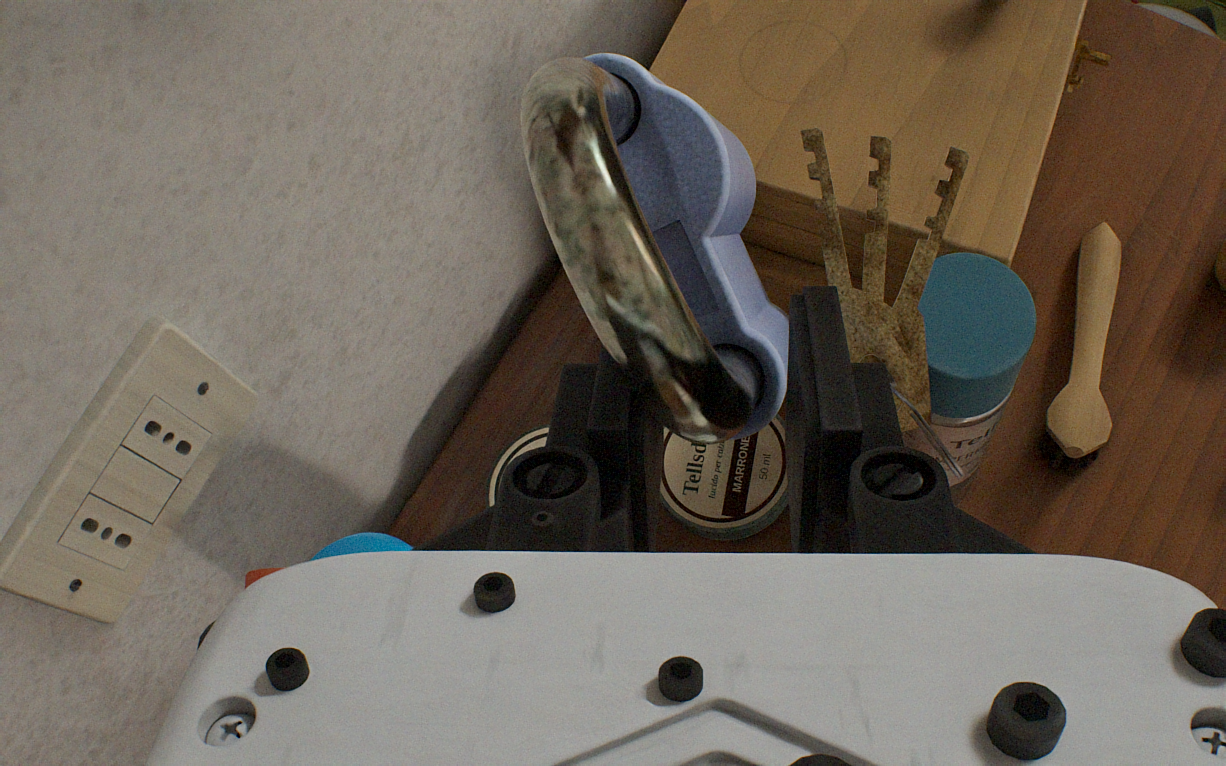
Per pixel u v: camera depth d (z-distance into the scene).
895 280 0.494
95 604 0.398
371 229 0.473
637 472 0.139
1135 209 0.575
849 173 0.463
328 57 0.397
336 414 0.513
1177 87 0.600
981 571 0.093
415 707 0.084
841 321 0.153
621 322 0.131
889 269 0.487
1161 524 0.507
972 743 0.077
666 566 0.096
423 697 0.085
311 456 0.510
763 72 0.492
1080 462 0.517
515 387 0.603
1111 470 0.523
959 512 0.129
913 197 0.453
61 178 0.312
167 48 0.326
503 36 0.492
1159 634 0.085
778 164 0.471
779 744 0.078
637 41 0.610
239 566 0.494
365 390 0.527
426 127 0.474
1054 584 0.090
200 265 0.387
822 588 0.092
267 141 0.389
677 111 0.173
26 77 0.283
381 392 0.541
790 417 0.165
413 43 0.437
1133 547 0.506
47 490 0.354
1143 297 0.555
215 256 0.392
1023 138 0.454
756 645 0.087
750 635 0.088
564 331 0.611
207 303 0.399
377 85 0.430
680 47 0.506
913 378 0.214
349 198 0.449
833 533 0.132
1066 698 0.080
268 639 0.092
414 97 0.456
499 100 0.515
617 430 0.134
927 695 0.081
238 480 0.466
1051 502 0.523
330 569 0.098
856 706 0.081
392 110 0.447
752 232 0.514
